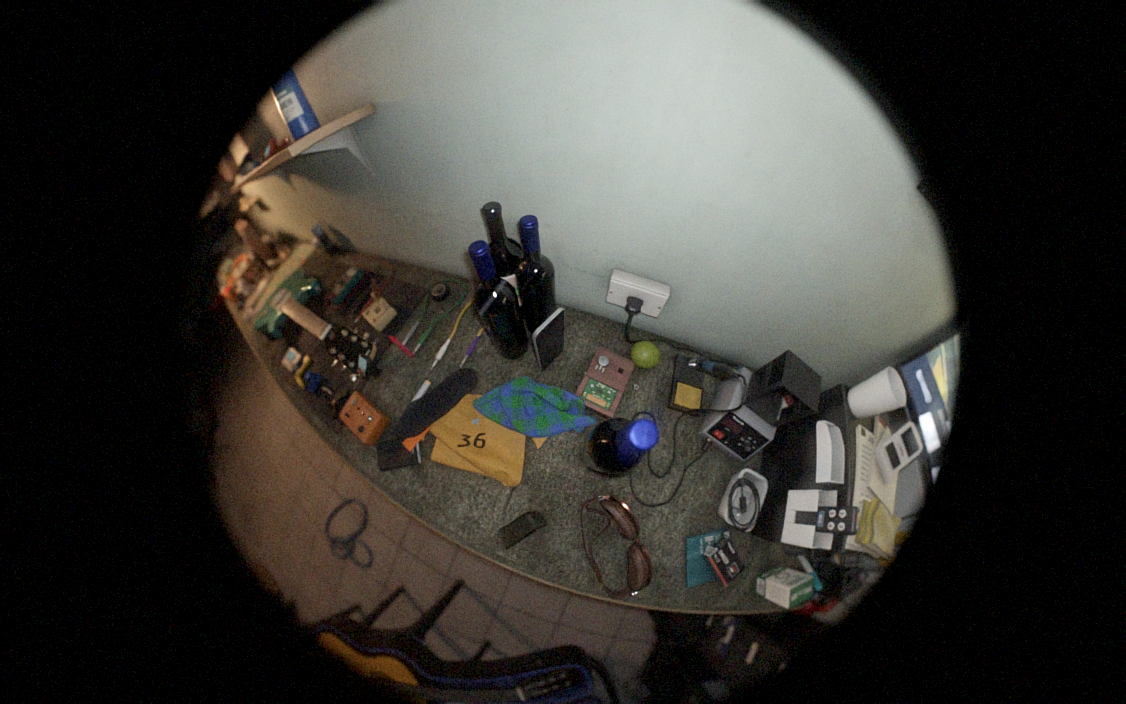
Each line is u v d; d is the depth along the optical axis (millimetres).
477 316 604
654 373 536
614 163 287
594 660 582
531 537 368
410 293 640
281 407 1144
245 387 1169
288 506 818
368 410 427
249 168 265
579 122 249
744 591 284
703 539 351
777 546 324
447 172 373
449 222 494
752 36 90
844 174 149
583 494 411
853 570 195
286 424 1090
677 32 119
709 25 100
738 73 131
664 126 219
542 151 301
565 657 364
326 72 171
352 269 661
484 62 191
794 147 165
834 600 275
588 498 407
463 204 436
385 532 886
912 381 223
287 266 762
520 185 365
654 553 350
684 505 395
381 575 756
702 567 322
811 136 142
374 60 174
